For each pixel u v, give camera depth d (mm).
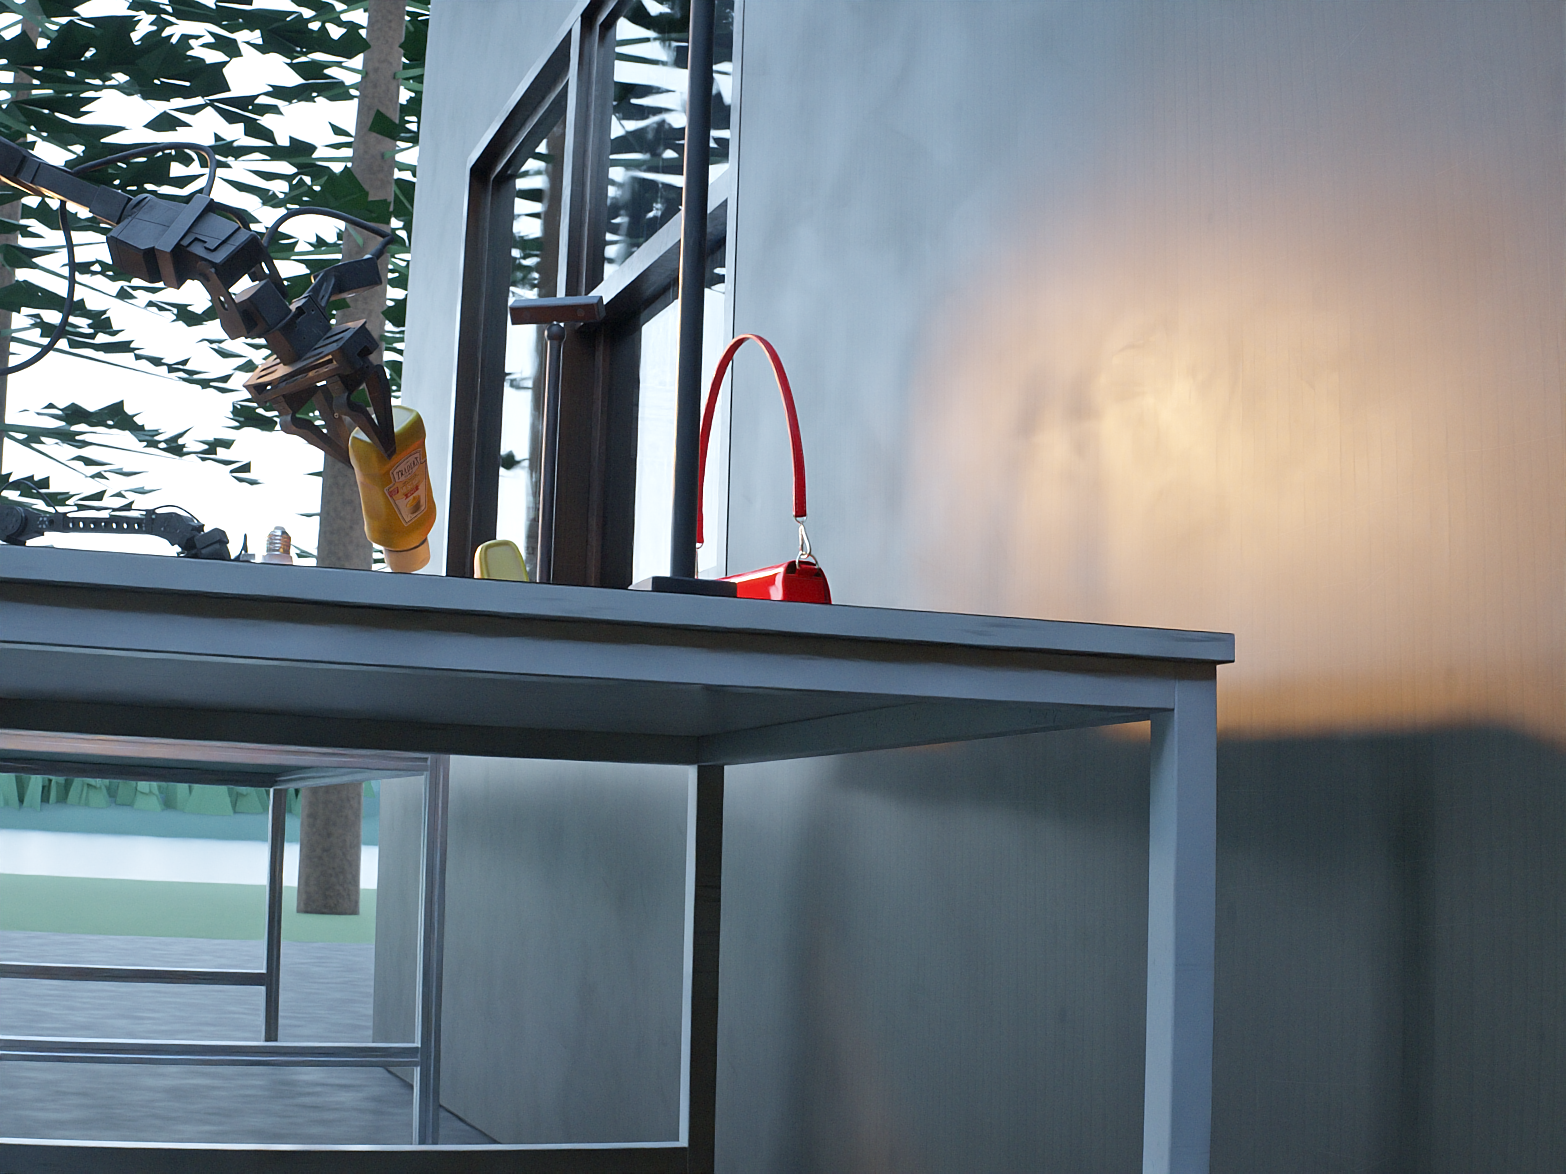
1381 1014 1351
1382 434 1405
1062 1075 1765
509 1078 3673
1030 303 1940
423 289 5145
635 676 1246
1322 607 1460
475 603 1204
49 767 4918
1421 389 1365
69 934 10078
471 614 1214
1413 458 1369
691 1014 2407
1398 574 1377
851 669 1301
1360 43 1450
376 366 1566
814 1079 2302
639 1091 2922
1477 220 1314
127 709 2204
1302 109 1520
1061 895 1796
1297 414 1507
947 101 2155
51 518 3961
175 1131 3652
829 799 2325
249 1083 4457
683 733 2408
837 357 2404
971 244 2075
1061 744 1819
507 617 1221
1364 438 1425
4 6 12233
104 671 1735
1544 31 1251
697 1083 2398
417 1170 2258
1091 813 1758
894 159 2283
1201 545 1623
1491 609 1280
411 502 1652
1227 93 1625
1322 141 1493
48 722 2168
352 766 3439
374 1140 3708
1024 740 1887
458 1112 4068
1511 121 1283
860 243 2361
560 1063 3344
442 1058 4247
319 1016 6263
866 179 2358
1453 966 1284
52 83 10543
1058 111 1909
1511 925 1234
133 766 5006
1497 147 1296
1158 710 1387
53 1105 3862
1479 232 1312
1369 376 1423
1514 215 1277
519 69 4267
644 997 2930
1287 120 1540
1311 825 1451
